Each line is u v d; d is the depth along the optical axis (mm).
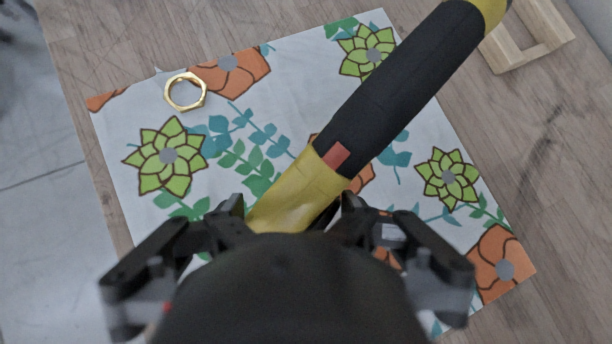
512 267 266
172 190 241
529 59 321
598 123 322
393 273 96
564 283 270
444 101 301
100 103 251
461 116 300
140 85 260
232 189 248
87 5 273
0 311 937
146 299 93
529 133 306
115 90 256
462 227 268
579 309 266
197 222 149
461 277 94
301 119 273
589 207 294
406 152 279
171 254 122
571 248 280
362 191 264
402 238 143
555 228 283
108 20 272
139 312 93
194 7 288
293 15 302
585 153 310
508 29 338
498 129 302
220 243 126
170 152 249
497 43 301
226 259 64
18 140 1070
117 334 93
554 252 277
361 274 58
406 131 285
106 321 93
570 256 278
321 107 279
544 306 262
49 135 1089
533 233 278
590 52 347
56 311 958
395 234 143
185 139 253
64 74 254
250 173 254
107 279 93
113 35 269
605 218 294
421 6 329
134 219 232
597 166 308
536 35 335
